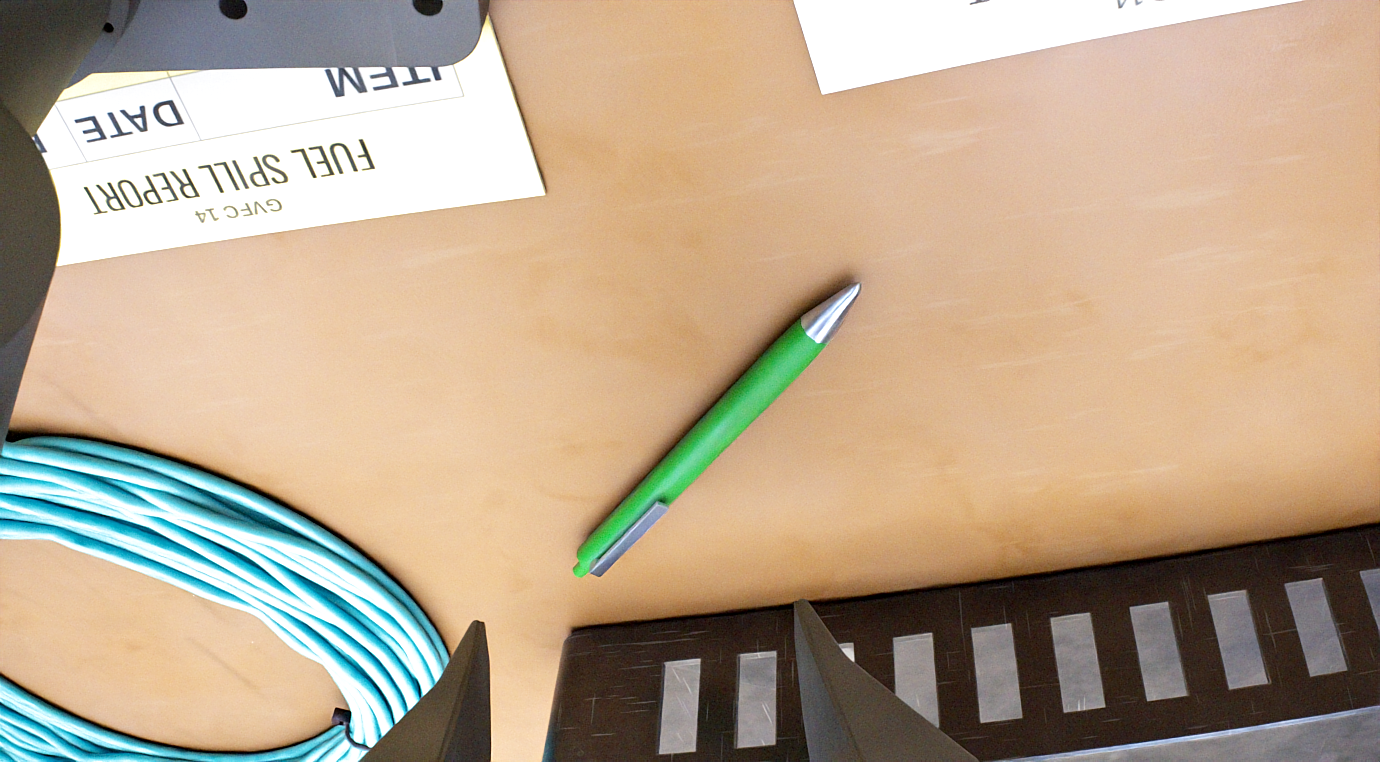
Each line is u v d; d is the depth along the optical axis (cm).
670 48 26.4
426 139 28.1
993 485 36.4
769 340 32.5
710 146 28.2
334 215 29.7
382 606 40.2
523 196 29.2
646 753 38.3
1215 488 36.3
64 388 34.8
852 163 28.4
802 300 31.5
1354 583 36.0
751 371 32.5
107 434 36.3
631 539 36.6
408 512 38.3
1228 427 34.3
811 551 39.0
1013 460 35.6
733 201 29.3
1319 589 39.4
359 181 29.0
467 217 29.9
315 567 38.9
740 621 40.9
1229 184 28.3
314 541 38.7
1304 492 36.3
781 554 39.1
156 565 38.3
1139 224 29.3
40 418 35.9
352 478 37.2
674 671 43.6
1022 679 36.9
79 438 36.5
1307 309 31.0
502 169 28.7
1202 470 35.7
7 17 19.3
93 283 31.8
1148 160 27.9
